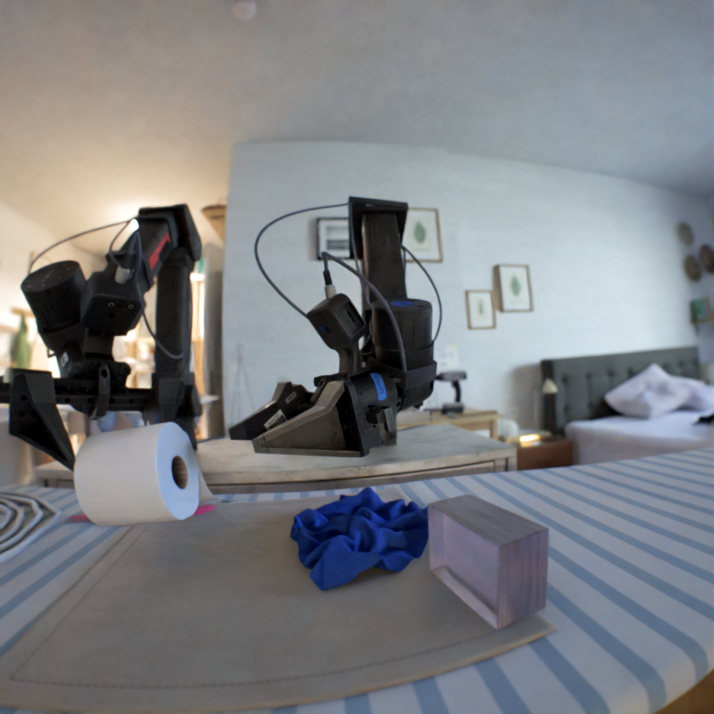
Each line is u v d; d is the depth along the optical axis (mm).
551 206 2756
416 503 356
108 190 2663
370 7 1371
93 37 1249
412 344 355
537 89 1919
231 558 236
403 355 344
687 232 2999
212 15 1306
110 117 1829
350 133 2388
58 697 88
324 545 224
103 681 103
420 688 117
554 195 2778
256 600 184
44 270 281
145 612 158
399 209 533
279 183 2375
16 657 101
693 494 258
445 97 2037
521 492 354
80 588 168
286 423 264
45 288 256
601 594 161
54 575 177
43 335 277
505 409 2472
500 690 110
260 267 400
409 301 382
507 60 1700
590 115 2117
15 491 307
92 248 3840
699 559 165
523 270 2609
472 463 522
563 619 148
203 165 2572
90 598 160
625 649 116
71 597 157
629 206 2913
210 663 127
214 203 3224
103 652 120
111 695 97
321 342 2283
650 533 214
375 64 1749
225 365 2176
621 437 1760
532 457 2008
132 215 3198
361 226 560
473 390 2455
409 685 119
